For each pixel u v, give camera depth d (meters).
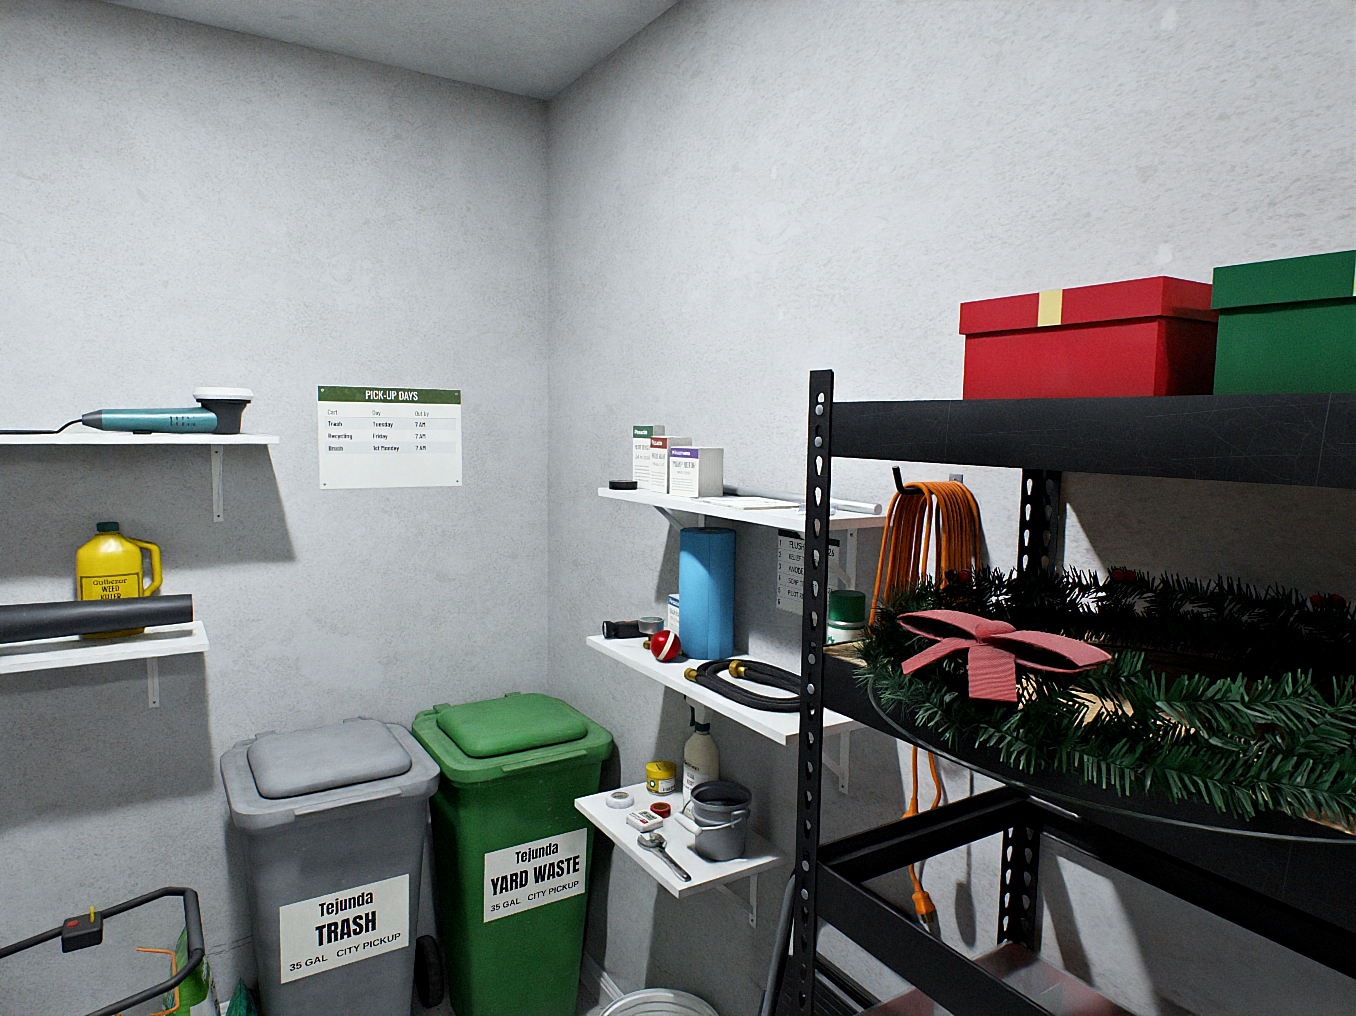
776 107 1.799
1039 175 1.289
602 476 2.538
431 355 2.641
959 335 1.425
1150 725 0.617
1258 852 0.646
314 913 2.090
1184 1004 1.154
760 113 1.845
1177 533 1.138
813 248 1.719
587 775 2.439
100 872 2.305
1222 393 0.750
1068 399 0.763
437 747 2.375
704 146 2.027
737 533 1.976
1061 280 1.265
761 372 1.877
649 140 2.237
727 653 1.922
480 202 2.678
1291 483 0.618
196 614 2.369
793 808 1.843
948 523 1.381
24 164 2.088
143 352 2.250
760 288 1.869
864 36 1.579
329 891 2.102
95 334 2.193
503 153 2.702
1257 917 1.062
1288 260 0.701
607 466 2.509
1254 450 0.638
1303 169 1.000
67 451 2.184
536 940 2.437
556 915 2.459
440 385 2.664
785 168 1.782
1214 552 1.100
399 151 2.539
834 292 1.673
